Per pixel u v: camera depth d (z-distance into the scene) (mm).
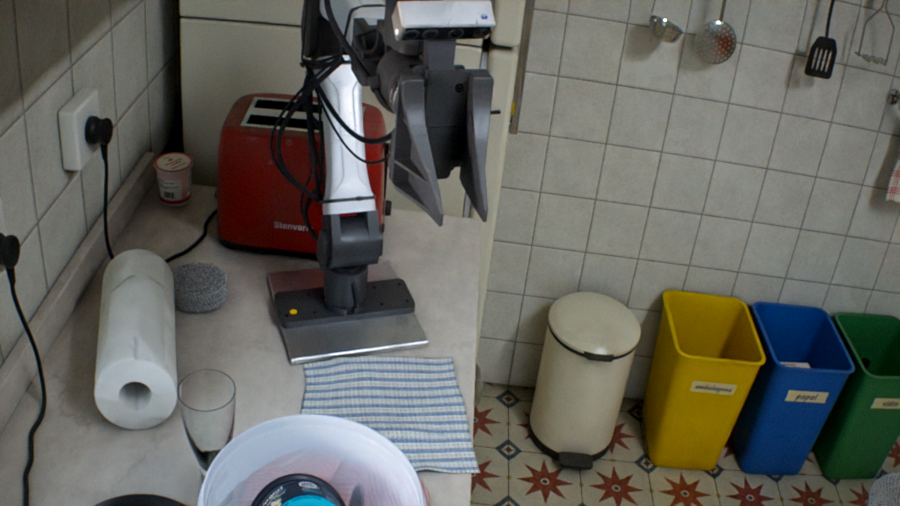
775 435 2260
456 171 1562
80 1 1143
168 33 1552
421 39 770
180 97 1679
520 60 1998
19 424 1005
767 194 2221
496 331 2494
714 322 2398
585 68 2097
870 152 2134
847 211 2224
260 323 1226
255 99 1366
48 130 1099
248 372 1140
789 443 2276
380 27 879
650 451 2363
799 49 2020
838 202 2214
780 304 2362
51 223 1142
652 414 2382
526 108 2160
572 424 2274
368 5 986
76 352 1129
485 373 2571
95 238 1265
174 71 1619
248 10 1440
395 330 1229
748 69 2059
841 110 2086
